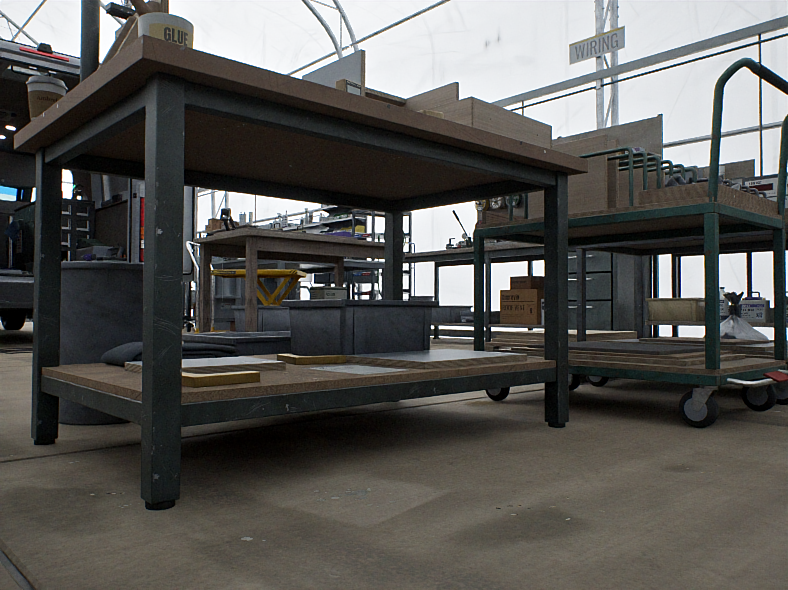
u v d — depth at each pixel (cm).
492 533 97.7
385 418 200.1
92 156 168.9
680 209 186.3
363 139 139.5
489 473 133.4
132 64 106.5
